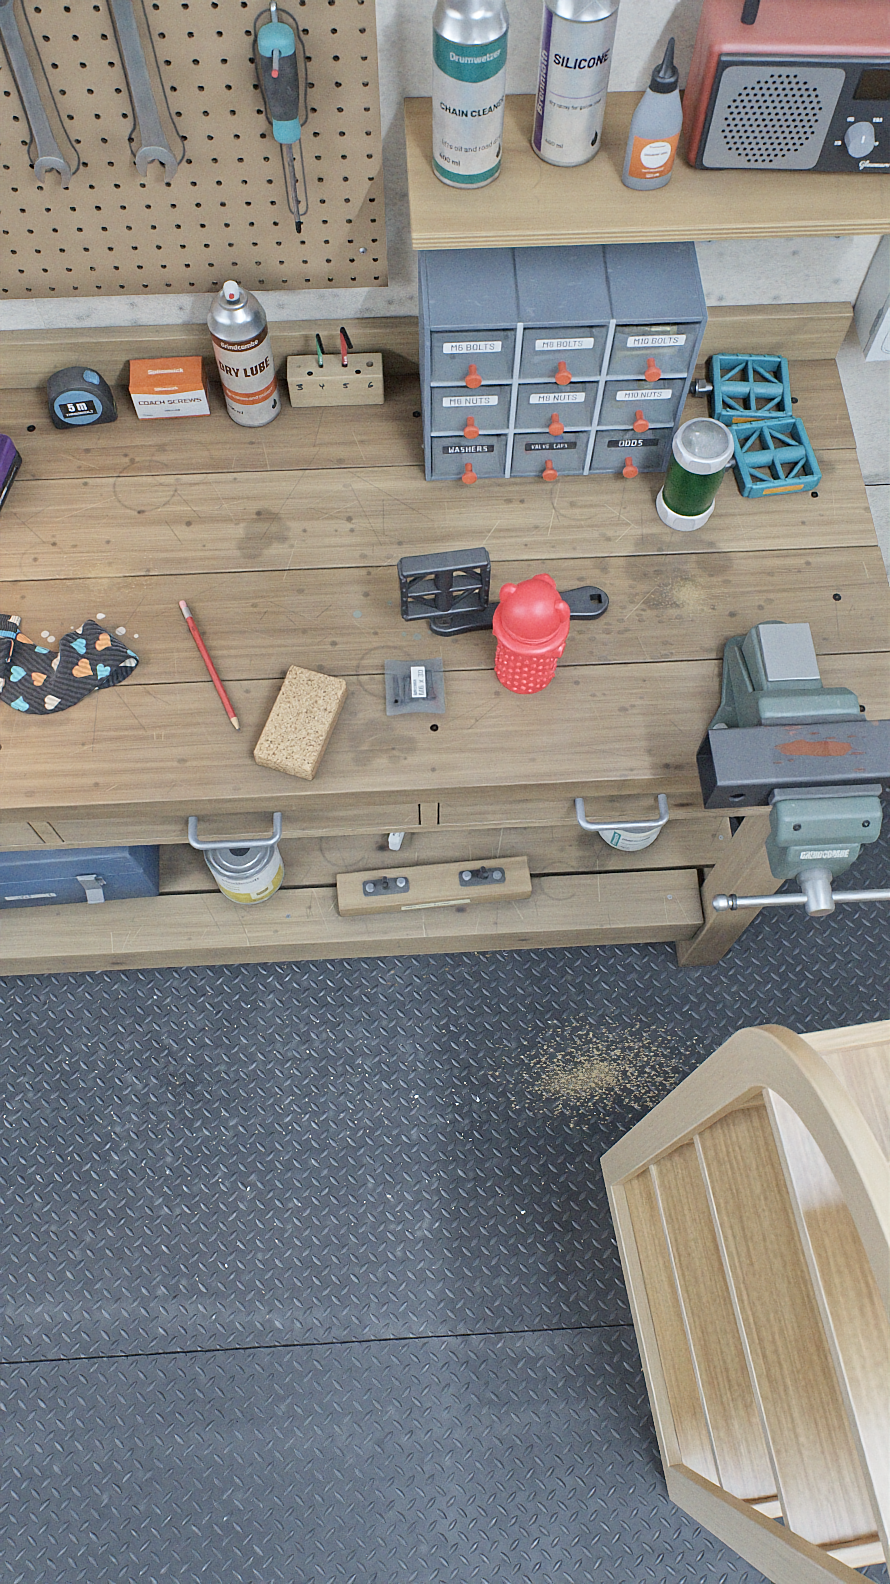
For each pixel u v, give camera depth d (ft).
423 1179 6.364
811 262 4.493
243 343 4.262
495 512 4.516
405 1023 6.699
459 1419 5.911
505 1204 6.318
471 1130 6.469
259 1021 6.695
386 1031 6.679
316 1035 6.666
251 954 6.254
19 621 4.289
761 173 3.659
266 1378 5.975
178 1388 5.953
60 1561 5.654
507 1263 6.202
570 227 3.559
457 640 4.291
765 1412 4.100
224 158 3.858
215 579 4.385
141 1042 6.641
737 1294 4.249
